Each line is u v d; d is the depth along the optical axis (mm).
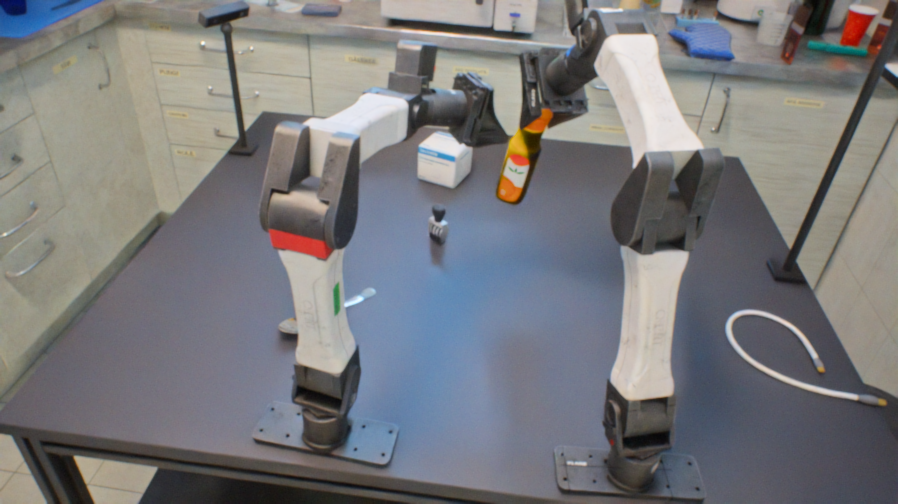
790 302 1231
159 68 2111
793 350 1122
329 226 675
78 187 1969
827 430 981
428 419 962
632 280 784
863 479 912
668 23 2079
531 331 1130
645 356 791
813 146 1946
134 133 2225
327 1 2099
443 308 1169
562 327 1142
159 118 2219
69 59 1862
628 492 863
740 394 1032
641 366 795
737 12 2111
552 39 1884
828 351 1125
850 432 980
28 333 1833
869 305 1912
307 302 761
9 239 1719
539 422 967
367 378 1022
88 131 1984
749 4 2078
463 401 993
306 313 774
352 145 673
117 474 1660
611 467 872
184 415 946
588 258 1318
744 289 1258
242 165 1565
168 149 2287
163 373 1011
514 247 1337
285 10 1992
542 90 963
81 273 2034
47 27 1758
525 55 981
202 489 1378
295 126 693
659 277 758
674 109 737
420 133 1758
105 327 1088
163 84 2142
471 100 964
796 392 1042
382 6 1863
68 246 1957
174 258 1252
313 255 705
